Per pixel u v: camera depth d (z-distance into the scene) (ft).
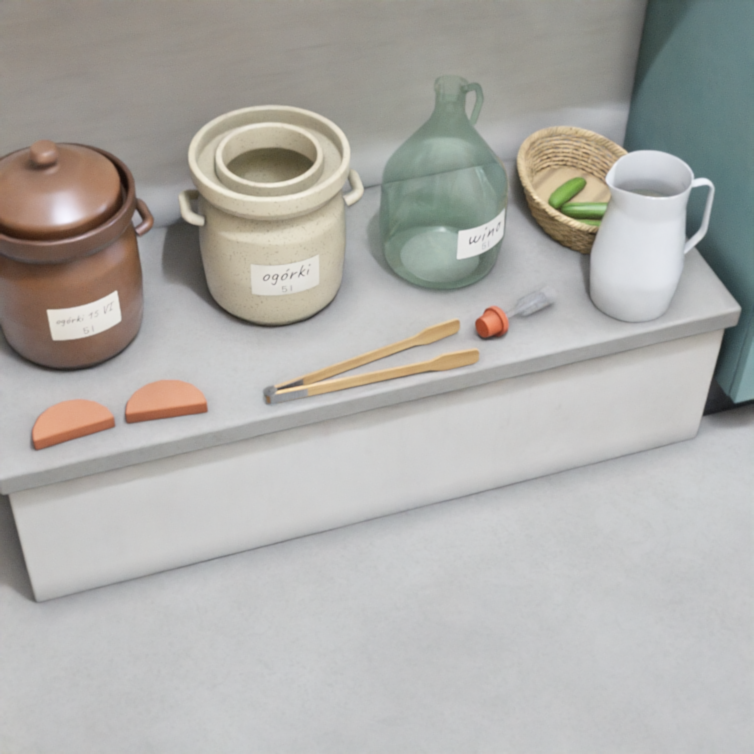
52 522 6.407
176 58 6.620
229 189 6.299
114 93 6.641
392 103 7.211
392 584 6.886
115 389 6.418
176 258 7.070
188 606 6.772
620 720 6.372
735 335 7.153
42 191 5.937
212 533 6.830
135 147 6.888
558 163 7.629
